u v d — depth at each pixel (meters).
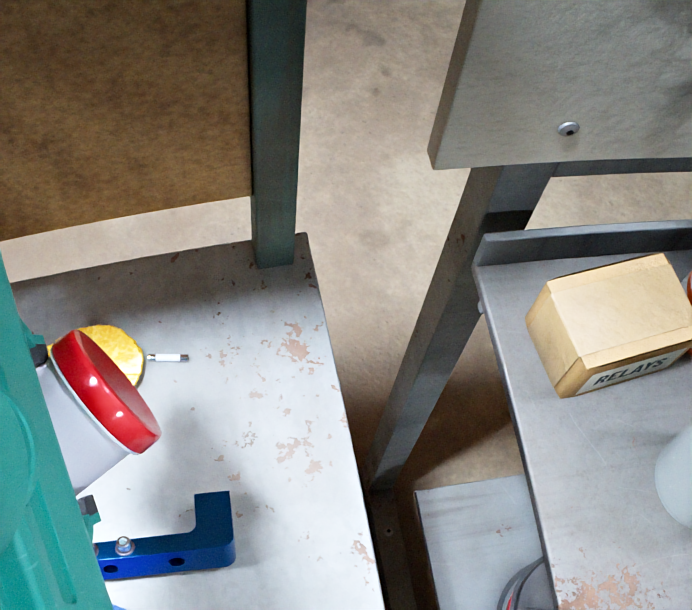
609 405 0.629
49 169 0.532
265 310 0.703
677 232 0.618
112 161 0.538
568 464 0.621
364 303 1.556
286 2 0.409
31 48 0.418
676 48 0.414
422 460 1.510
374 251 1.573
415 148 1.611
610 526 0.614
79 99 0.470
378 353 1.541
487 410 1.525
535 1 0.375
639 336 0.574
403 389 1.037
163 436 0.686
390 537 1.448
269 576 0.669
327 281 1.563
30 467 0.342
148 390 0.692
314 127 1.618
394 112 1.625
